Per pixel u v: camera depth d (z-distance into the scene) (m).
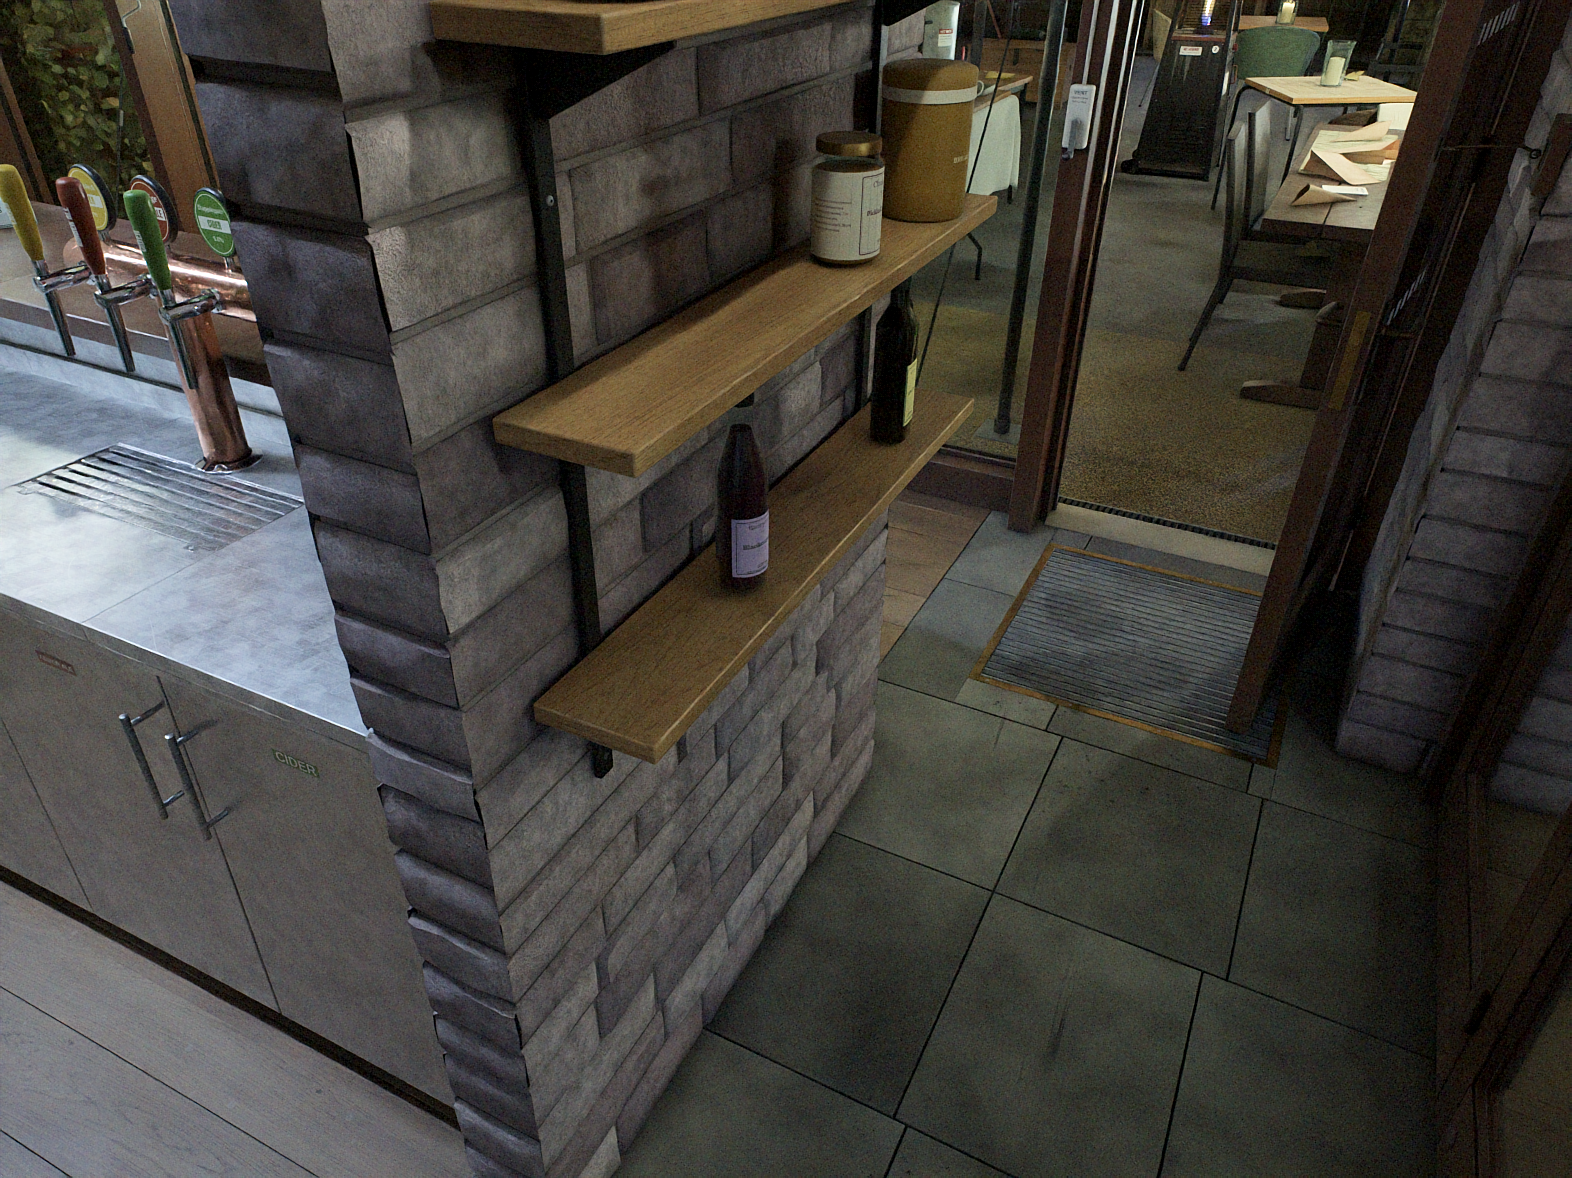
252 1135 1.872
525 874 1.327
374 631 1.127
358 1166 1.827
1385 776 2.622
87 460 1.973
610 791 1.458
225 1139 1.867
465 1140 1.669
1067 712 2.809
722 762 1.785
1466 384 2.239
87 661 1.654
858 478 1.672
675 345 1.192
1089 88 2.836
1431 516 2.322
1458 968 2.003
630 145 1.157
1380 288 2.125
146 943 2.201
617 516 1.311
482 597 1.104
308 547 1.725
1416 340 2.960
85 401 2.184
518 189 1.015
